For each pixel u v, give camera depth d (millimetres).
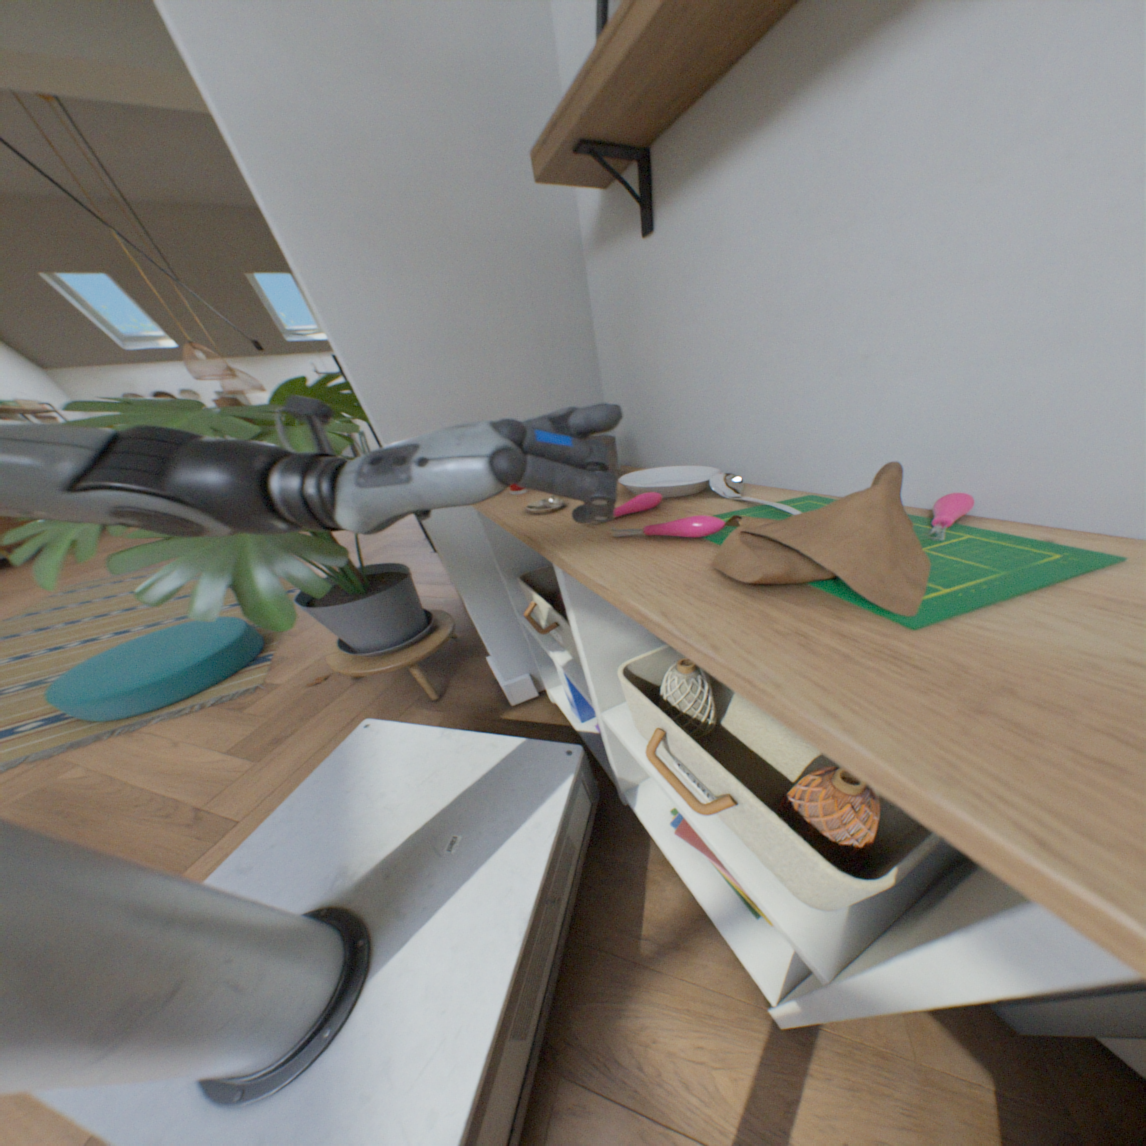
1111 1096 431
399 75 452
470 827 546
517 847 513
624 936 607
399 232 519
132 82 1300
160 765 1051
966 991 163
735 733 509
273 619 546
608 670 527
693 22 300
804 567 241
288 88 423
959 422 328
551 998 513
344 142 459
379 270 529
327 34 417
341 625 997
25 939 209
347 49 427
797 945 317
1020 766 129
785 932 326
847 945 313
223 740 1112
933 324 314
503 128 512
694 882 607
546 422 242
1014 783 125
